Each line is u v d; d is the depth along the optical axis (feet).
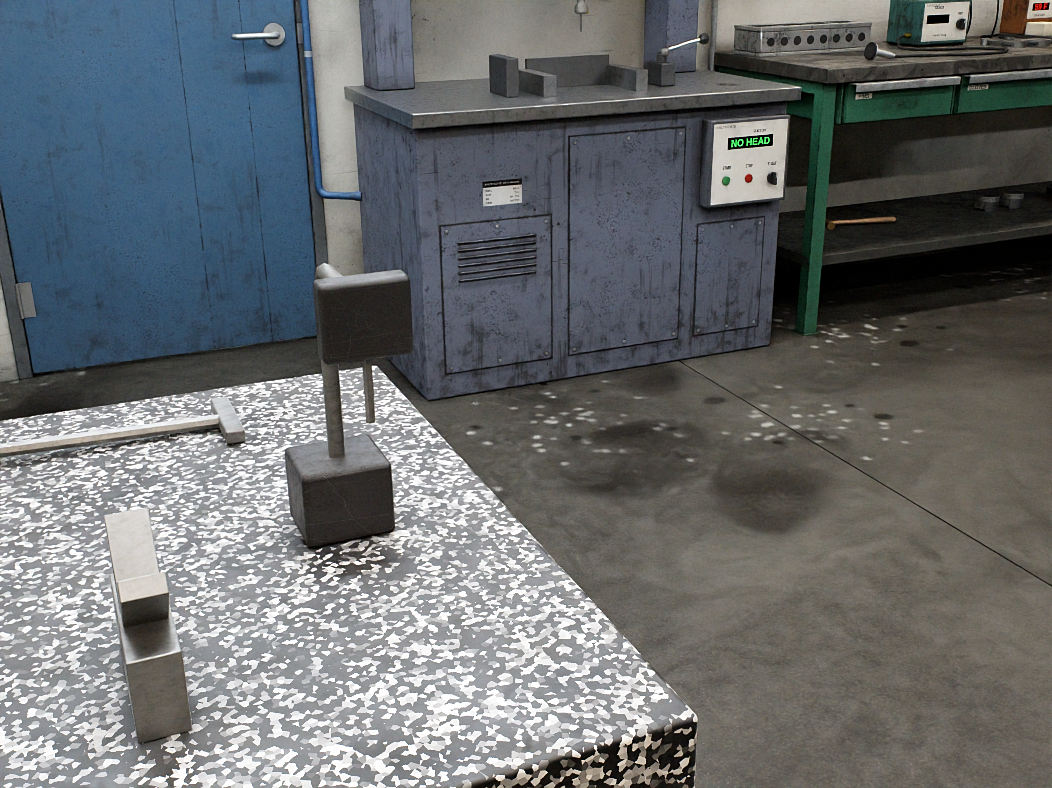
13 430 3.344
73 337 12.149
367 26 11.743
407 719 2.086
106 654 2.290
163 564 2.616
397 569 2.581
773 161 11.815
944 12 13.899
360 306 2.244
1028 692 6.932
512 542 2.690
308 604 2.450
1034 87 13.131
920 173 15.805
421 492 2.939
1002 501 9.244
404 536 2.723
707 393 11.486
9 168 11.390
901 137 15.482
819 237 12.755
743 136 11.580
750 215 12.120
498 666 2.234
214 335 12.723
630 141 11.281
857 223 14.154
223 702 2.140
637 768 2.068
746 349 12.692
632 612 7.781
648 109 11.108
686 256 11.977
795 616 7.717
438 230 10.815
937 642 7.422
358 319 2.251
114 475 3.055
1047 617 7.683
